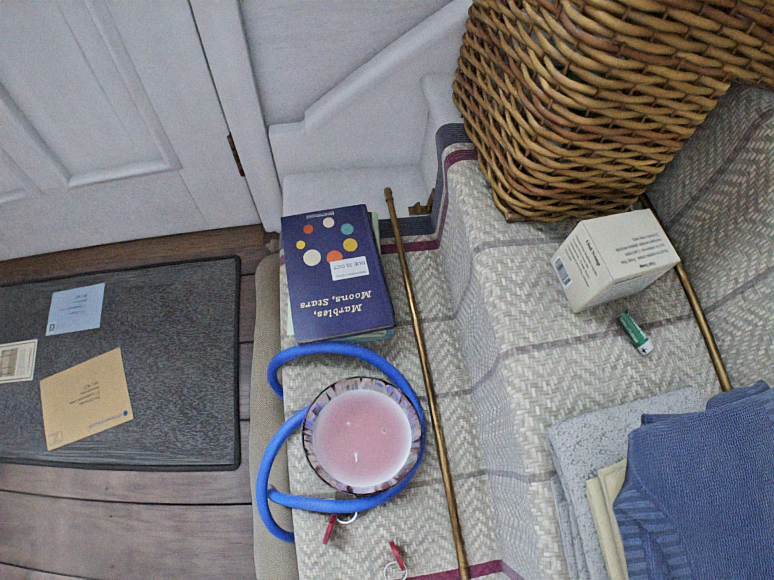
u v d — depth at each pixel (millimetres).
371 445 409
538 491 272
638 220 309
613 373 314
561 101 253
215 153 635
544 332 331
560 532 251
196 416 652
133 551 528
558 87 250
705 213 322
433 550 406
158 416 646
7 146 493
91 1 340
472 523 421
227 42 435
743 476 172
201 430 641
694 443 197
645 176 358
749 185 258
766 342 257
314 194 653
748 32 176
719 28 178
